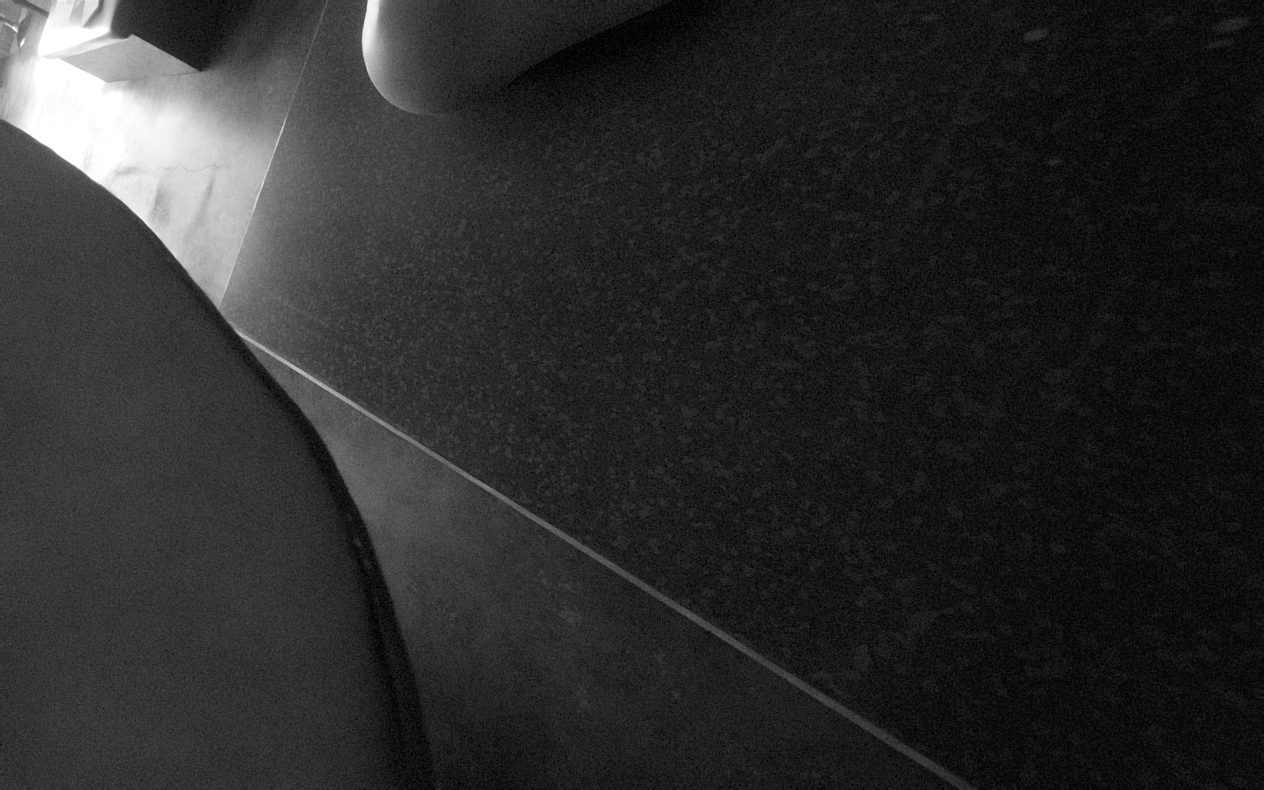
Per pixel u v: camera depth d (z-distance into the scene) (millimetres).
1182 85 107
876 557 124
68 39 2759
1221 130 103
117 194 3015
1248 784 90
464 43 185
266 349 311
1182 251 104
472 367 210
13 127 85
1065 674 104
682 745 810
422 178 247
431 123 250
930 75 133
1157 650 98
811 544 132
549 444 183
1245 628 92
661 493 157
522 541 1039
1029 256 117
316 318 281
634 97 185
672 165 172
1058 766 103
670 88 177
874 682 121
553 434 182
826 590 129
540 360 191
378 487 1313
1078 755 101
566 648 949
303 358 283
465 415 208
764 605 136
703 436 152
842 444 132
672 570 152
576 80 201
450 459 209
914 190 131
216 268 2074
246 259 341
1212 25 106
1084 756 101
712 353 155
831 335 137
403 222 250
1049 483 109
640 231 175
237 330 336
